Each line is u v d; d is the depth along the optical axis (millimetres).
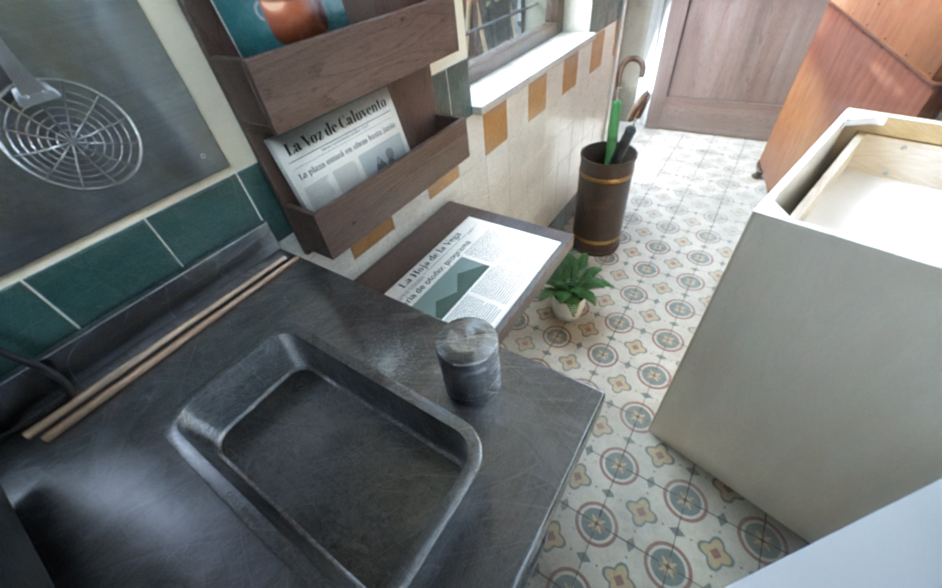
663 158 2680
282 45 585
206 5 526
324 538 375
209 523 396
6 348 487
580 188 1841
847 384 766
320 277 665
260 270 696
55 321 518
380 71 691
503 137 1325
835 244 656
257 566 365
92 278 535
